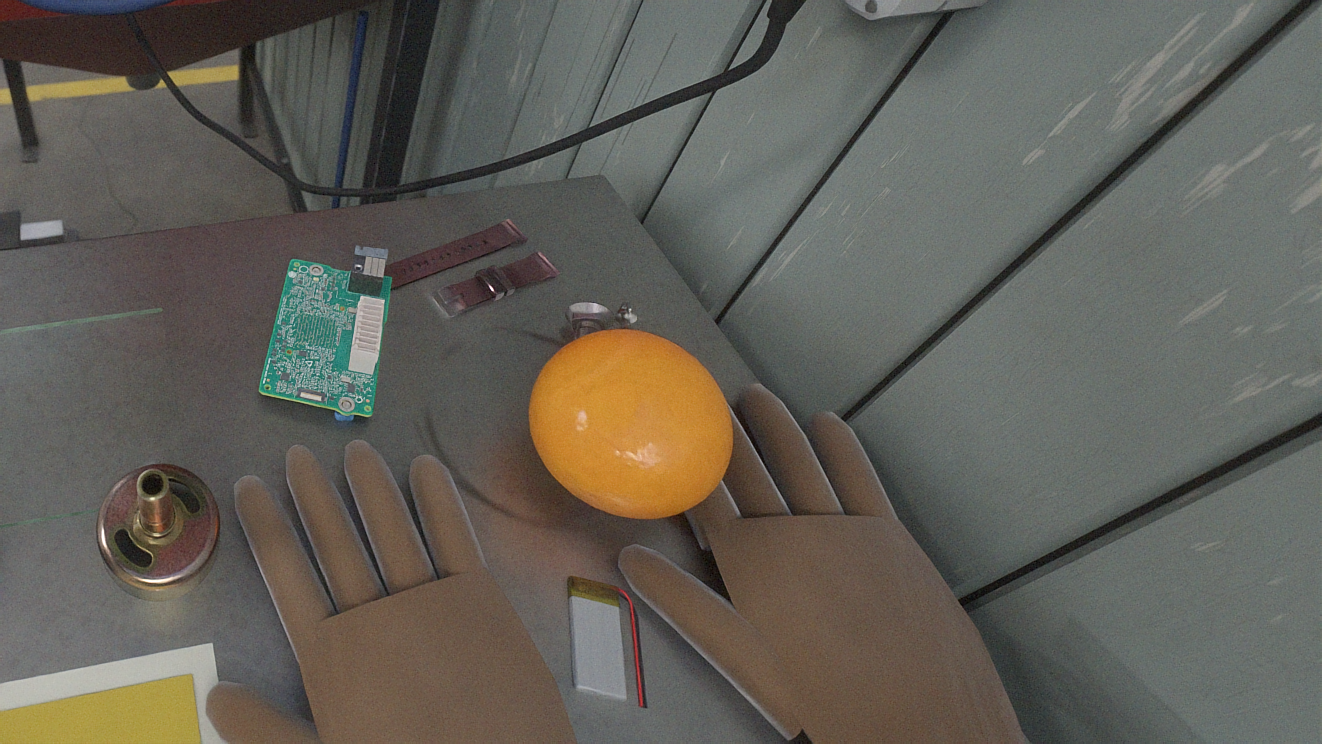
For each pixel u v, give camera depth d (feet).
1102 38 1.018
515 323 1.595
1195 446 0.976
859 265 1.399
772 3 1.233
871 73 1.333
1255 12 0.880
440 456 1.392
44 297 1.639
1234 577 0.956
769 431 1.363
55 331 1.579
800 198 1.515
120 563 1.185
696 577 1.249
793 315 1.553
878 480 1.314
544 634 1.190
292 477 1.315
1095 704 1.119
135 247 1.737
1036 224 1.121
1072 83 1.056
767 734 1.101
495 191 1.864
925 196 1.268
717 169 1.704
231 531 1.299
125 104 6.591
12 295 1.642
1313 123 0.847
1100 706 1.113
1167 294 0.985
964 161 1.203
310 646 1.126
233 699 1.079
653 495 1.149
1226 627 0.969
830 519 1.240
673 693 1.136
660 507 1.160
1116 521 1.080
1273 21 0.876
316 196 5.330
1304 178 0.858
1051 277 1.107
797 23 1.462
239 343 1.560
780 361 1.599
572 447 1.199
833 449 1.347
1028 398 1.155
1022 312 1.149
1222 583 0.967
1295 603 0.906
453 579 1.182
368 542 1.287
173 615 1.208
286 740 1.042
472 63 2.794
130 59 3.535
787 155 1.521
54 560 1.265
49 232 5.002
